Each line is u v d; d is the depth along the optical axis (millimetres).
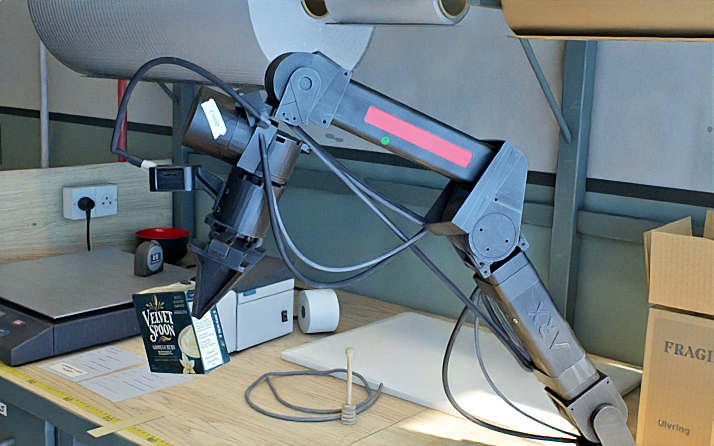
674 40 1113
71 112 2634
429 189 1779
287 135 905
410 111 906
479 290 1018
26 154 2822
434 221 1014
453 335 1047
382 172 1895
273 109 873
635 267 1552
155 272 1788
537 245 1672
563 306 1597
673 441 1179
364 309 1848
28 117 2791
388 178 1886
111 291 1650
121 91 2276
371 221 1929
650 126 1509
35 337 1457
